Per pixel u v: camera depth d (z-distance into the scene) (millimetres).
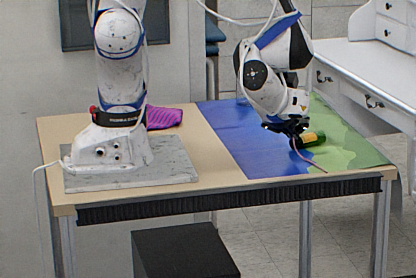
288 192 2320
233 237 4109
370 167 2419
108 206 2190
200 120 2725
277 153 2491
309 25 4967
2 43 2885
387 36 3951
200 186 2289
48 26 2905
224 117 2749
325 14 4965
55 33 2921
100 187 2252
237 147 2527
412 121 3302
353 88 3673
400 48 3871
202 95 3155
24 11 2861
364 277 3805
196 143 2555
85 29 2944
